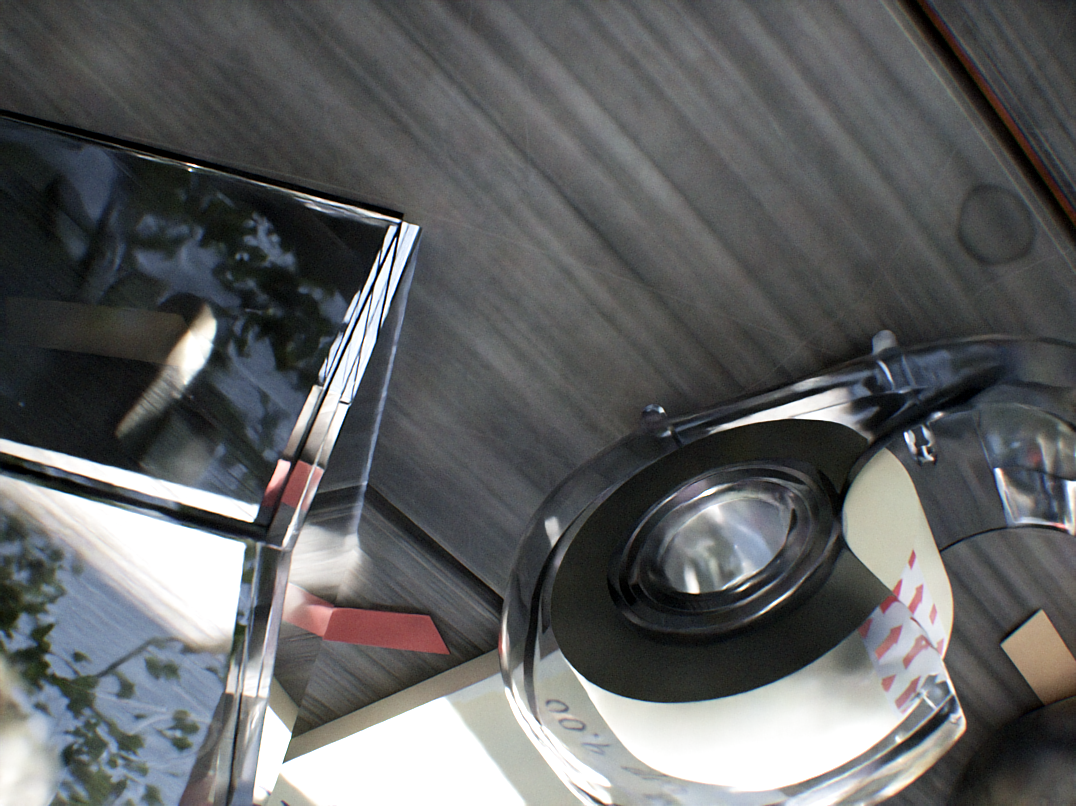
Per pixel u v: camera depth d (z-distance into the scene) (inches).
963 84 6.69
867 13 6.44
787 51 6.63
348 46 6.93
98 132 7.44
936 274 7.33
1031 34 6.37
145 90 7.24
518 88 6.97
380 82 7.04
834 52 6.60
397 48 6.90
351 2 6.77
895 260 7.31
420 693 9.98
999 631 9.04
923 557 6.25
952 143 6.82
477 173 7.32
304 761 10.49
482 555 9.19
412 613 9.61
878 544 6.27
